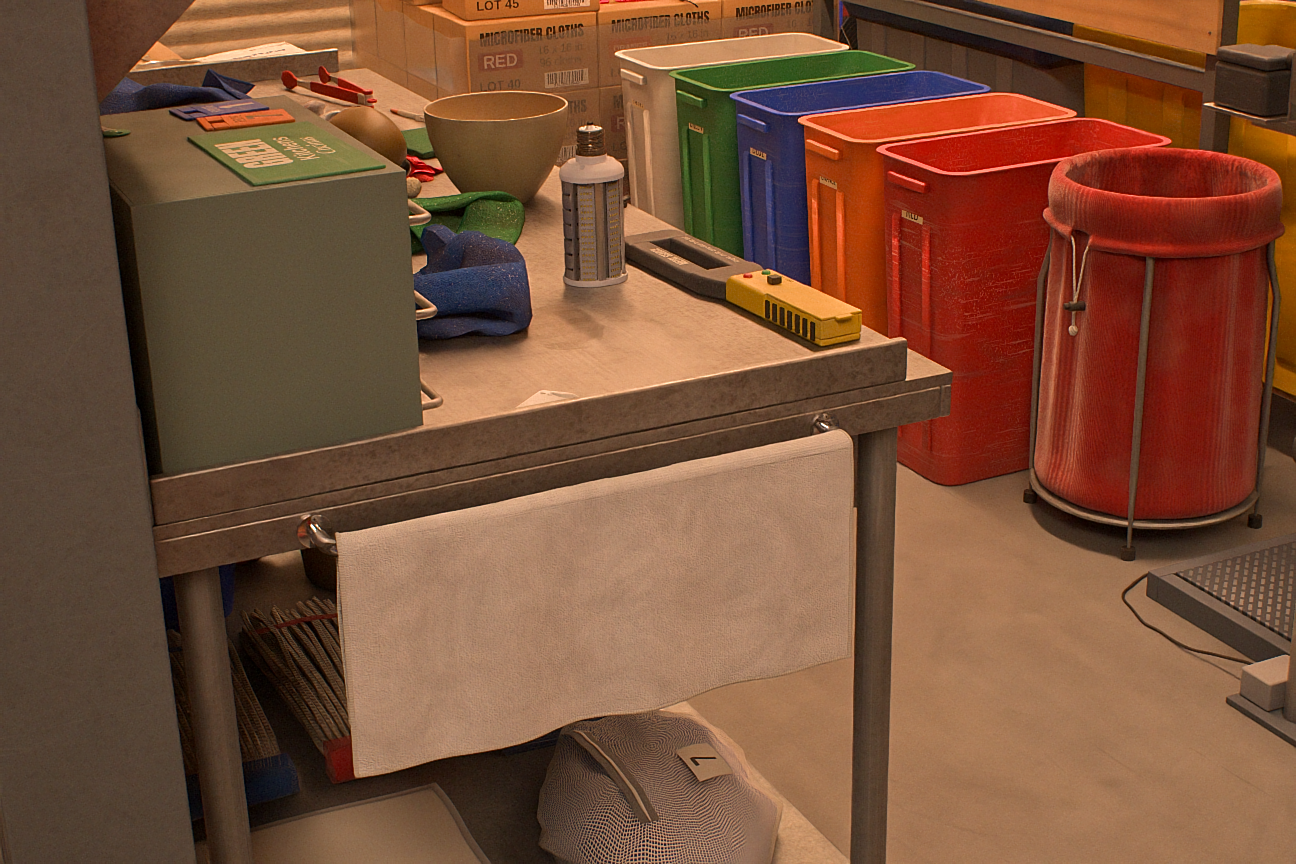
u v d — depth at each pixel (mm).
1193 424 3324
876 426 1782
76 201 1325
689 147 4417
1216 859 2535
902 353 1768
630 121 4677
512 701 1624
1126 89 3972
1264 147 3640
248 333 1521
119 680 1454
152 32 1479
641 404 1664
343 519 1576
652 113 4560
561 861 2067
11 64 1277
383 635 1555
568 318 1978
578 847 2037
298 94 3117
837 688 2996
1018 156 3826
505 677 1614
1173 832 2598
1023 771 2754
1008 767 2765
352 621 1540
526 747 2335
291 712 2440
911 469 3815
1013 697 2955
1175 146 3866
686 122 4403
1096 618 3195
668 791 2060
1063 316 3392
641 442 1677
